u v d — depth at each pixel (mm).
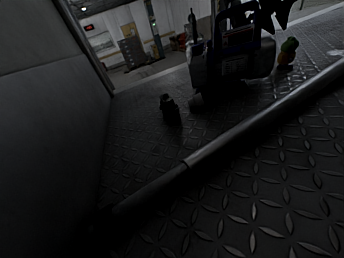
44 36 363
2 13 250
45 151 208
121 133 463
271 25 460
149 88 757
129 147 389
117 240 212
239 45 399
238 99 423
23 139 182
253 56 391
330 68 337
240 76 439
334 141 237
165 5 8725
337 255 143
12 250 128
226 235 181
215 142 254
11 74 207
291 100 290
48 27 409
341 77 366
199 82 484
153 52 6916
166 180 228
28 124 199
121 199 266
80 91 423
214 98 470
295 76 434
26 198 157
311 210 176
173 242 191
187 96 542
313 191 191
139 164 326
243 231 179
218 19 382
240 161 258
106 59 9446
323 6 6047
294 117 304
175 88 646
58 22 506
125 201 218
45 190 183
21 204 150
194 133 357
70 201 214
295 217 175
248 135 261
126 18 8530
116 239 214
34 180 174
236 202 207
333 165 209
